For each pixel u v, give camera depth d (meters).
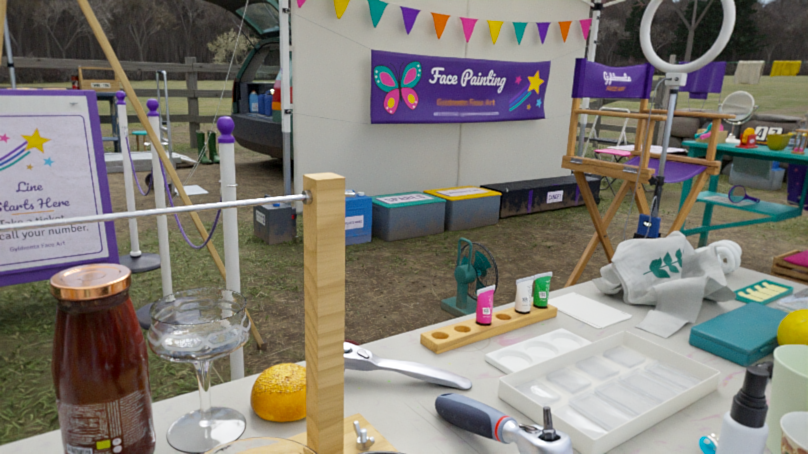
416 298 2.751
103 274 0.435
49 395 1.826
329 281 0.395
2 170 2.205
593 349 0.674
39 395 1.835
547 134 5.017
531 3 4.534
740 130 6.872
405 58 3.879
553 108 4.982
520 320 0.750
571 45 4.922
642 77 2.601
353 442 0.471
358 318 2.501
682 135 7.398
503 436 0.465
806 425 0.458
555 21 4.628
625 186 2.679
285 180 3.616
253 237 3.671
